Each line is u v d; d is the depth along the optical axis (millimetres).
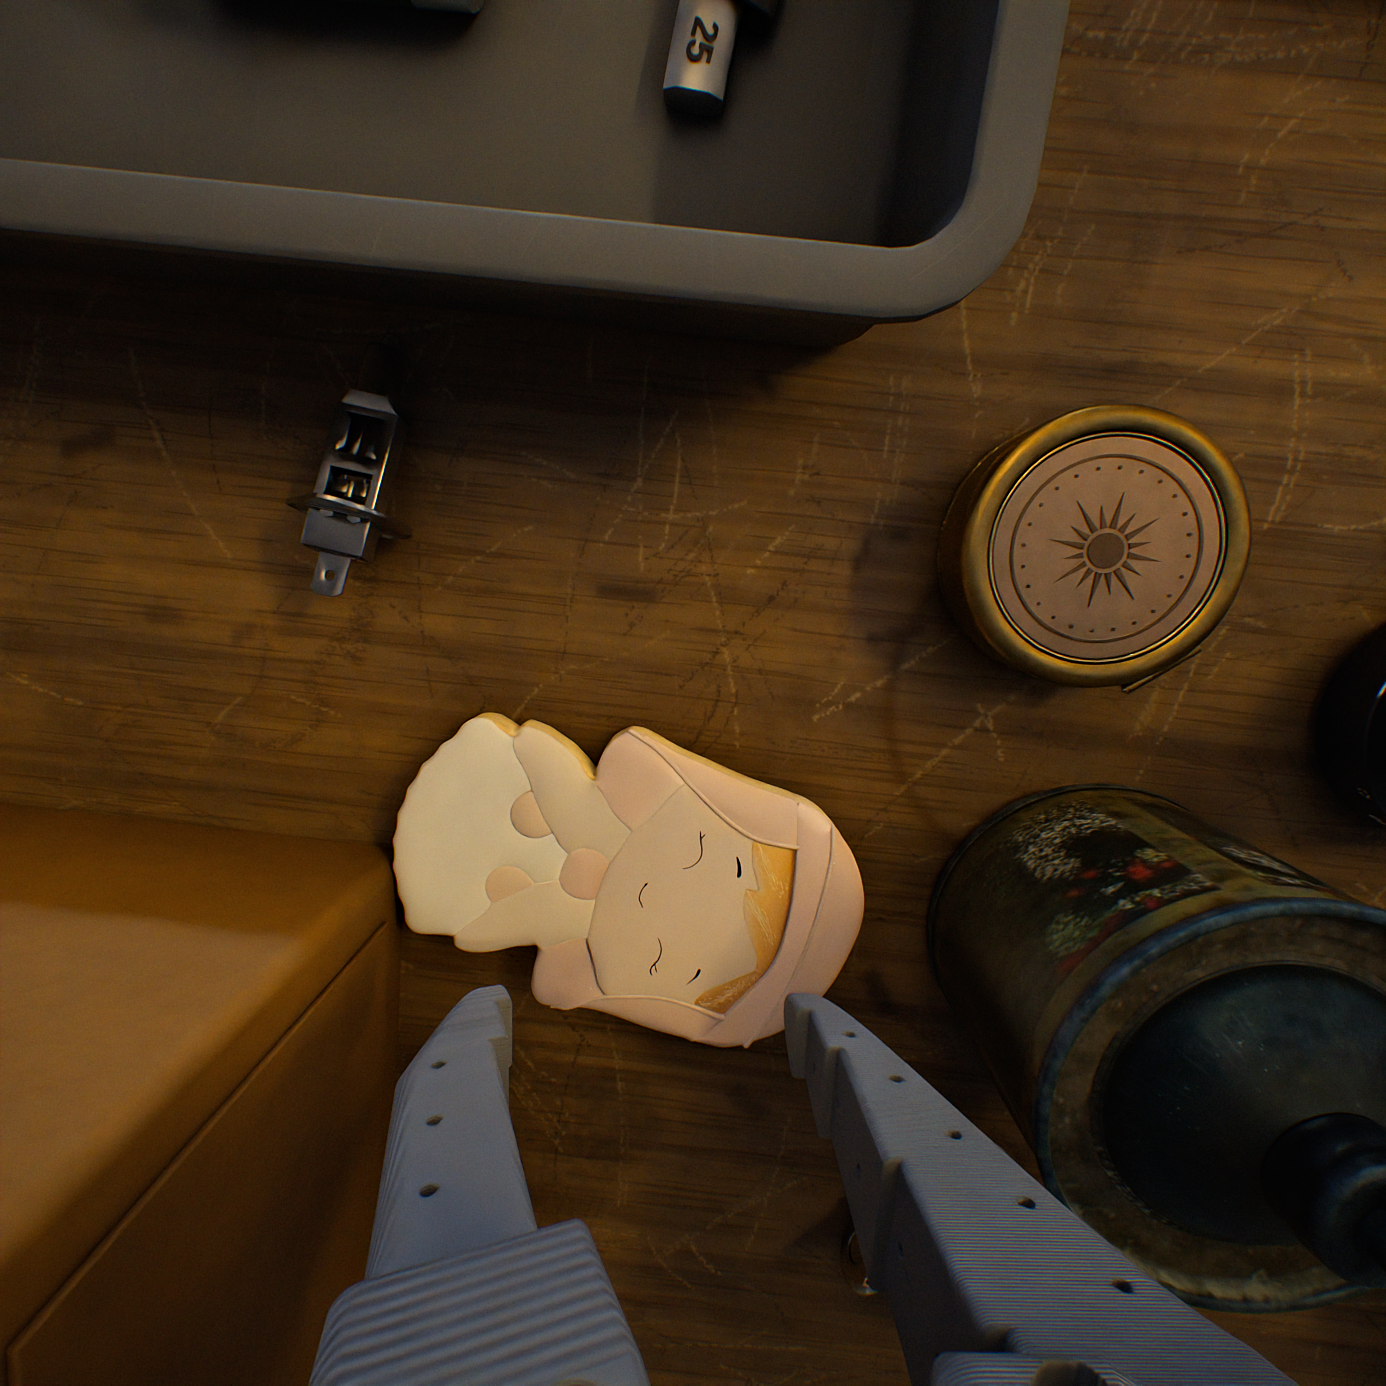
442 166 135
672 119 132
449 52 131
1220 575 132
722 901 153
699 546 150
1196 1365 54
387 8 130
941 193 103
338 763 162
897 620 152
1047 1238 68
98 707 162
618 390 145
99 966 111
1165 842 123
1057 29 89
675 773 149
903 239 119
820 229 134
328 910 135
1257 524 146
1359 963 105
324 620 156
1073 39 132
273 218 96
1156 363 141
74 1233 78
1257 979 103
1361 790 145
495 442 148
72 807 166
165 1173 92
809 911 153
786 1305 184
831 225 134
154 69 133
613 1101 175
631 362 144
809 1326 185
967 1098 172
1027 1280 63
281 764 163
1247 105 132
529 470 149
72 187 96
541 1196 181
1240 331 139
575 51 130
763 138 132
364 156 135
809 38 129
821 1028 101
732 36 124
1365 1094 97
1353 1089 97
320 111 134
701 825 150
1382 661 140
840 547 149
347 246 96
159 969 112
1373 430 142
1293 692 151
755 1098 174
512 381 146
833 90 130
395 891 160
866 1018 169
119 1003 104
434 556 153
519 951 169
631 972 157
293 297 145
